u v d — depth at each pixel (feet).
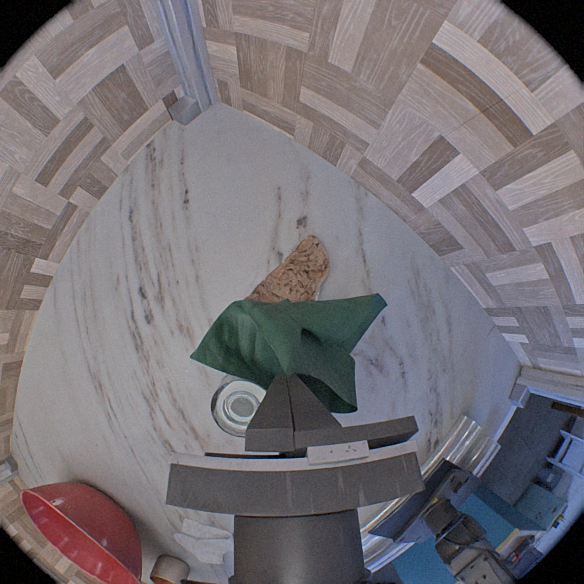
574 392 0.573
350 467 0.241
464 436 0.927
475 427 0.955
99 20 0.216
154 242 1.019
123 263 1.004
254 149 1.071
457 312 1.092
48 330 0.948
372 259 1.074
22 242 0.638
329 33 0.414
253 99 0.933
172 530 0.921
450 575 1.123
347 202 1.082
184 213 1.034
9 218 0.498
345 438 0.260
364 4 0.257
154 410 0.976
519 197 0.472
